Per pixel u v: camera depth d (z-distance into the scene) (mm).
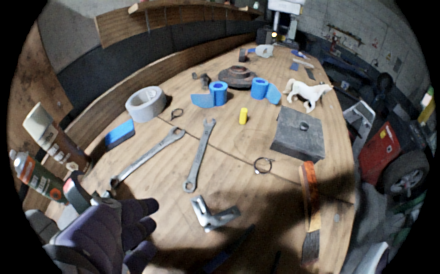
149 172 206
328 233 114
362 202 670
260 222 152
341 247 84
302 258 95
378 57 1083
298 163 216
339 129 273
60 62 98
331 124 286
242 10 565
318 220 126
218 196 183
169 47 406
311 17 1695
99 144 242
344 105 1894
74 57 131
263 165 219
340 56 1866
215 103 325
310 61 729
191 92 379
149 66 350
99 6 111
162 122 294
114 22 172
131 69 315
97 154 221
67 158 124
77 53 134
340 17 1232
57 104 120
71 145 140
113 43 206
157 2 202
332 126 281
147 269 86
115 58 247
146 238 125
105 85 254
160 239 128
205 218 156
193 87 400
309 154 190
